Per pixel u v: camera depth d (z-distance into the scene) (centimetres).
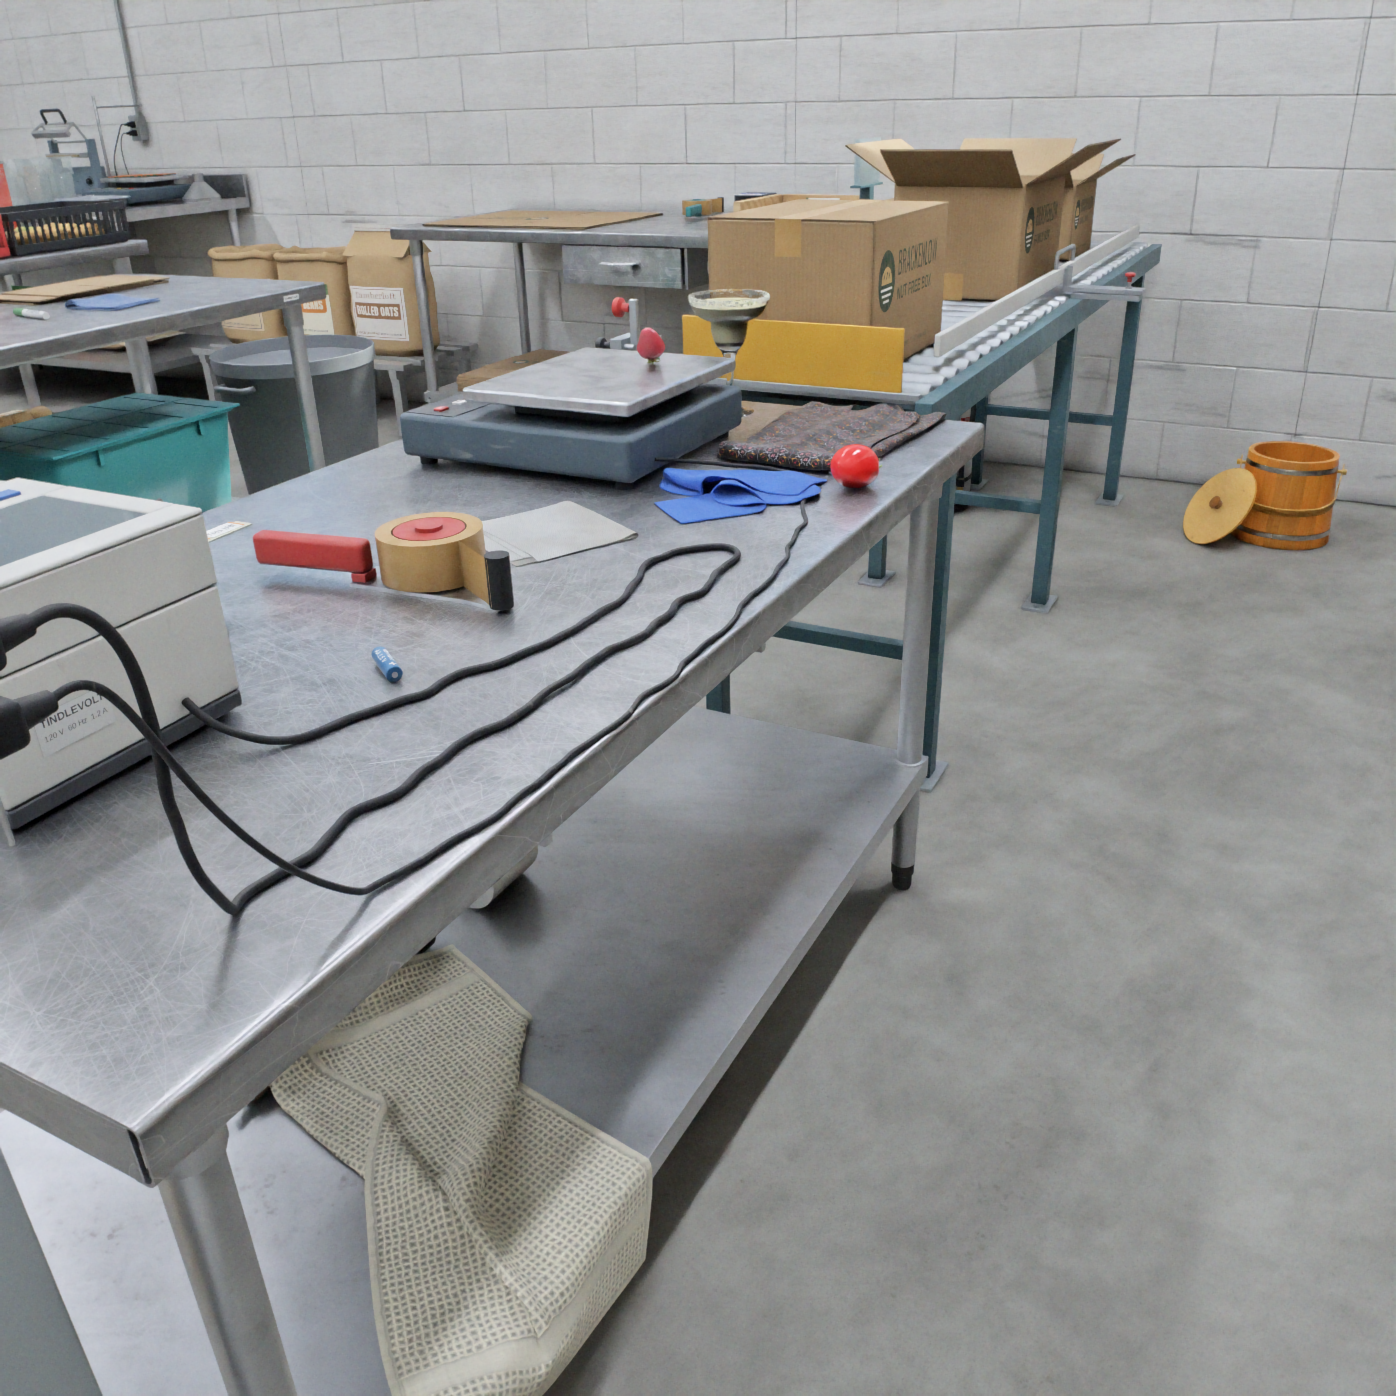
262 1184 123.2
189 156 561.7
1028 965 189.6
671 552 127.8
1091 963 189.6
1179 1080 166.6
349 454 368.7
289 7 503.5
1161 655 291.2
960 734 258.1
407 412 160.8
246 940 70.9
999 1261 141.5
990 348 230.2
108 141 581.4
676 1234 146.2
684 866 172.9
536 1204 120.0
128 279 306.1
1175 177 379.5
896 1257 142.4
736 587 119.8
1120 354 379.1
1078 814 228.6
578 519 138.8
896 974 188.6
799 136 428.7
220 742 93.2
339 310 506.9
